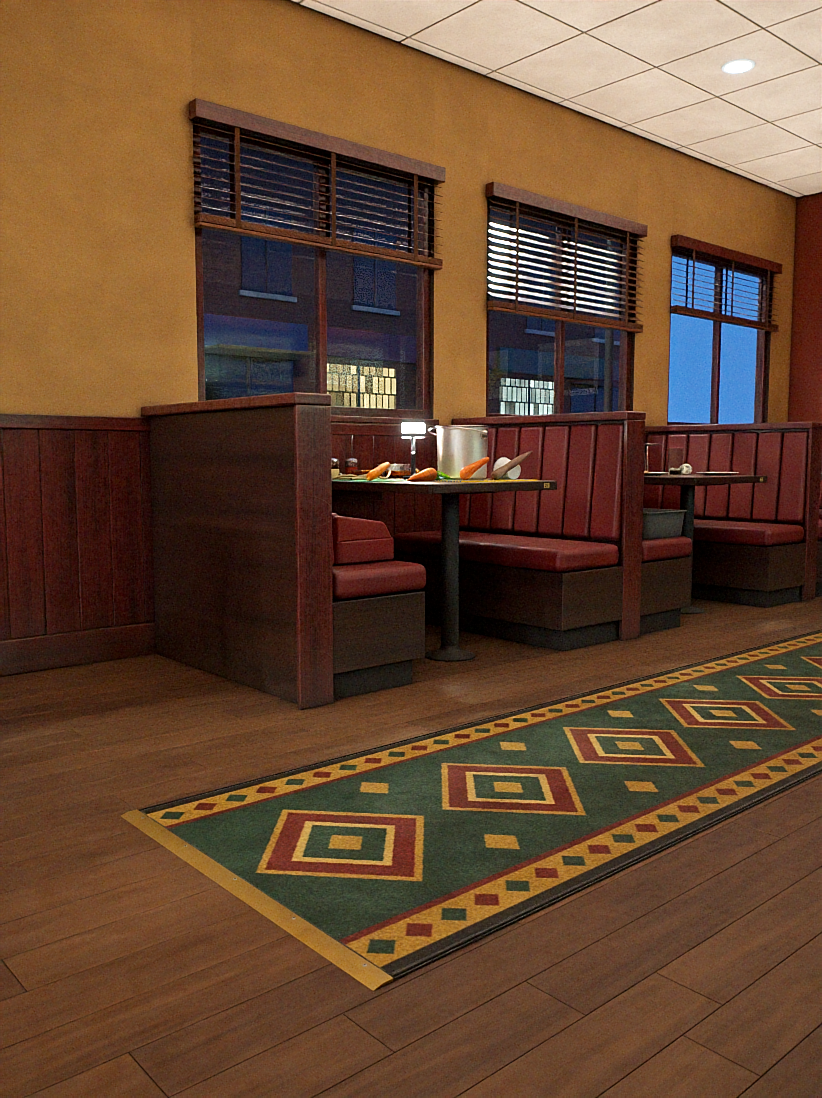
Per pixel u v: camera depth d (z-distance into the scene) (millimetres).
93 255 3688
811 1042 1337
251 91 4091
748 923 1684
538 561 4051
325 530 3123
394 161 4565
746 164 6511
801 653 3990
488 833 2080
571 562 4001
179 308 3950
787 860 1948
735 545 5313
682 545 4561
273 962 1555
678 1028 1372
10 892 1801
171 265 3910
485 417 4848
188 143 3915
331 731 2873
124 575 3877
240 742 2761
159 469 3855
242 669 3454
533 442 4616
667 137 5969
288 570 3173
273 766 2546
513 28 4448
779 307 7294
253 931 1657
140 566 3921
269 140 4158
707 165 6480
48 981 1494
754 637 4375
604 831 2090
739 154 6296
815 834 2082
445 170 4791
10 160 3452
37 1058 1300
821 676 3570
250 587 3370
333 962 1553
